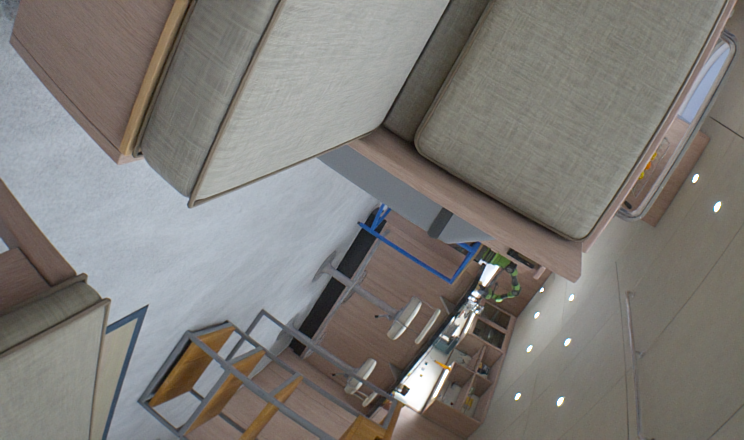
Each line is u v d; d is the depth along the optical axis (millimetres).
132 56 538
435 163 997
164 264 1515
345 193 3156
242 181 579
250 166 574
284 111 580
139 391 1811
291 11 489
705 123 3919
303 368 4279
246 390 3684
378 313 4193
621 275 3702
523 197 952
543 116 942
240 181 573
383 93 895
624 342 2765
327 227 3225
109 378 1486
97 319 363
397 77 918
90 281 1166
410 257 3881
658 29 890
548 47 940
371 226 3946
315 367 4365
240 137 518
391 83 905
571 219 932
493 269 4673
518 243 872
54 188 916
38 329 302
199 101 493
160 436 2435
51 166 886
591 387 2706
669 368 2026
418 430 4067
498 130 962
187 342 2051
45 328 308
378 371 4183
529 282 6289
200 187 508
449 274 4029
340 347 4290
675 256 2930
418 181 925
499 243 2038
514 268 3723
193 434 2962
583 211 927
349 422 3848
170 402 2271
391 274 4167
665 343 2259
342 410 3961
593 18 921
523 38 949
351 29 628
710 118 3857
